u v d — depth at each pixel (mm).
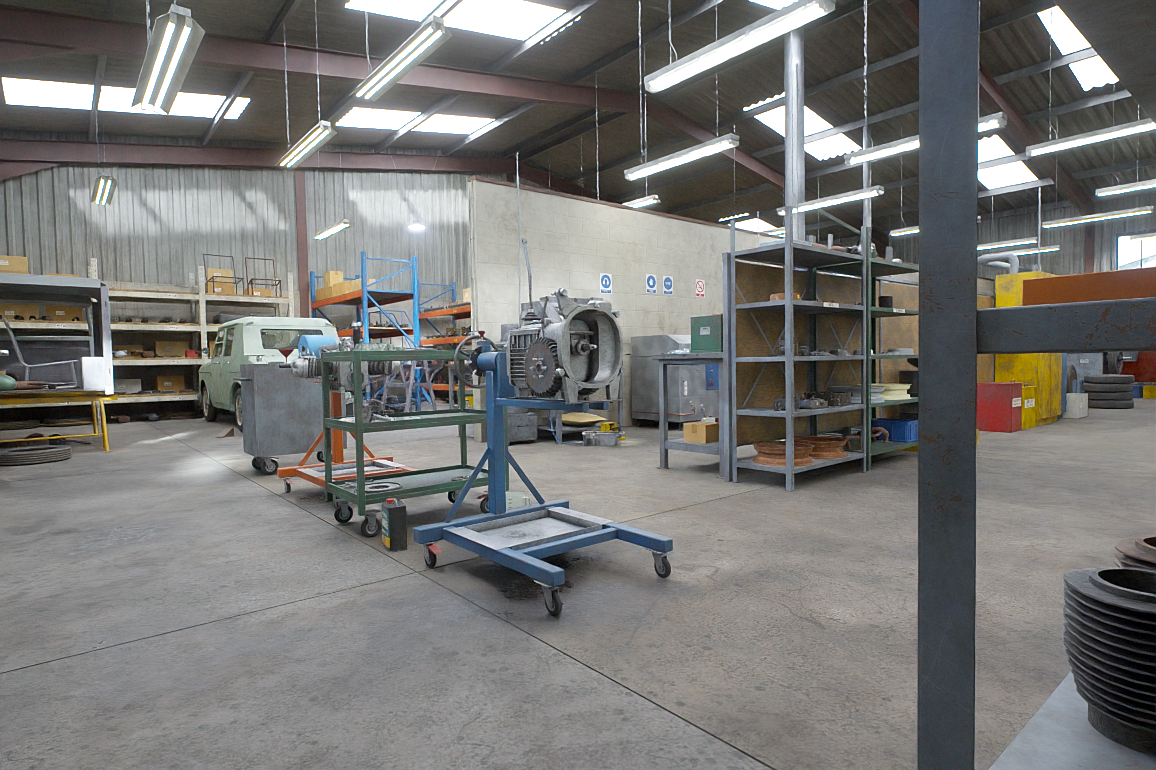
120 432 8657
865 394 4622
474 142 14702
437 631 2010
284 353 5216
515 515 2910
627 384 8171
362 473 3039
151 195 11296
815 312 4760
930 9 427
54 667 1814
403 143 13968
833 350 4582
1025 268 15511
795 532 3074
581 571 2560
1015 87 11174
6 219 10064
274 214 12583
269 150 12411
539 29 9066
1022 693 1579
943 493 433
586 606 2193
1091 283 476
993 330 409
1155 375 14426
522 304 6986
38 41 6541
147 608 2250
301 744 1422
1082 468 4631
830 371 5222
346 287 11561
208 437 7820
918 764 452
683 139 14137
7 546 3086
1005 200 16004
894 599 2204
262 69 7950
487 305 6810
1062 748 558
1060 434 6587
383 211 14001
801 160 9993
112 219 10944
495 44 9455
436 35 4724
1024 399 7058
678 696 1595
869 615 2072
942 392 431
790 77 9968
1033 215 16092
